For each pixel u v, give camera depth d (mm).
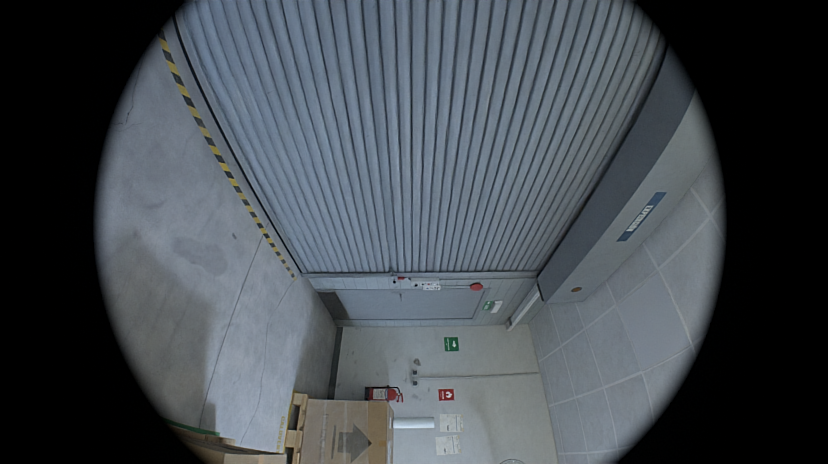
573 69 1315
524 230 2330
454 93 1437
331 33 1207
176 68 1162
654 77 1303
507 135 1641
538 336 3837
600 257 2032
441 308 3692
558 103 1463
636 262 2051
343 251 2556
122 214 924
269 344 2125
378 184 1925
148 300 1044
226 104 1442
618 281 2262
